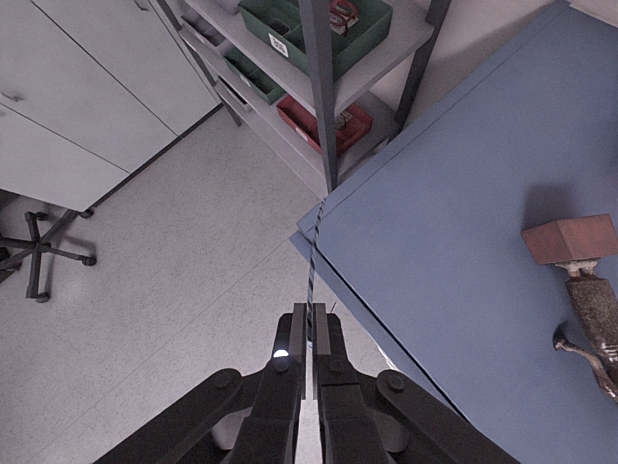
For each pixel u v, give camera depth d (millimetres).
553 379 201
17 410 1176
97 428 1099
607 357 180
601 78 265
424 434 59
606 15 284
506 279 226
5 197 1521
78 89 933
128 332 1200
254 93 772
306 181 948
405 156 275
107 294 1273
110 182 1295
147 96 1108
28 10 726
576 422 192
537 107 267
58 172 1097
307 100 414
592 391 196
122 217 1392
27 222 1486
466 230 243
